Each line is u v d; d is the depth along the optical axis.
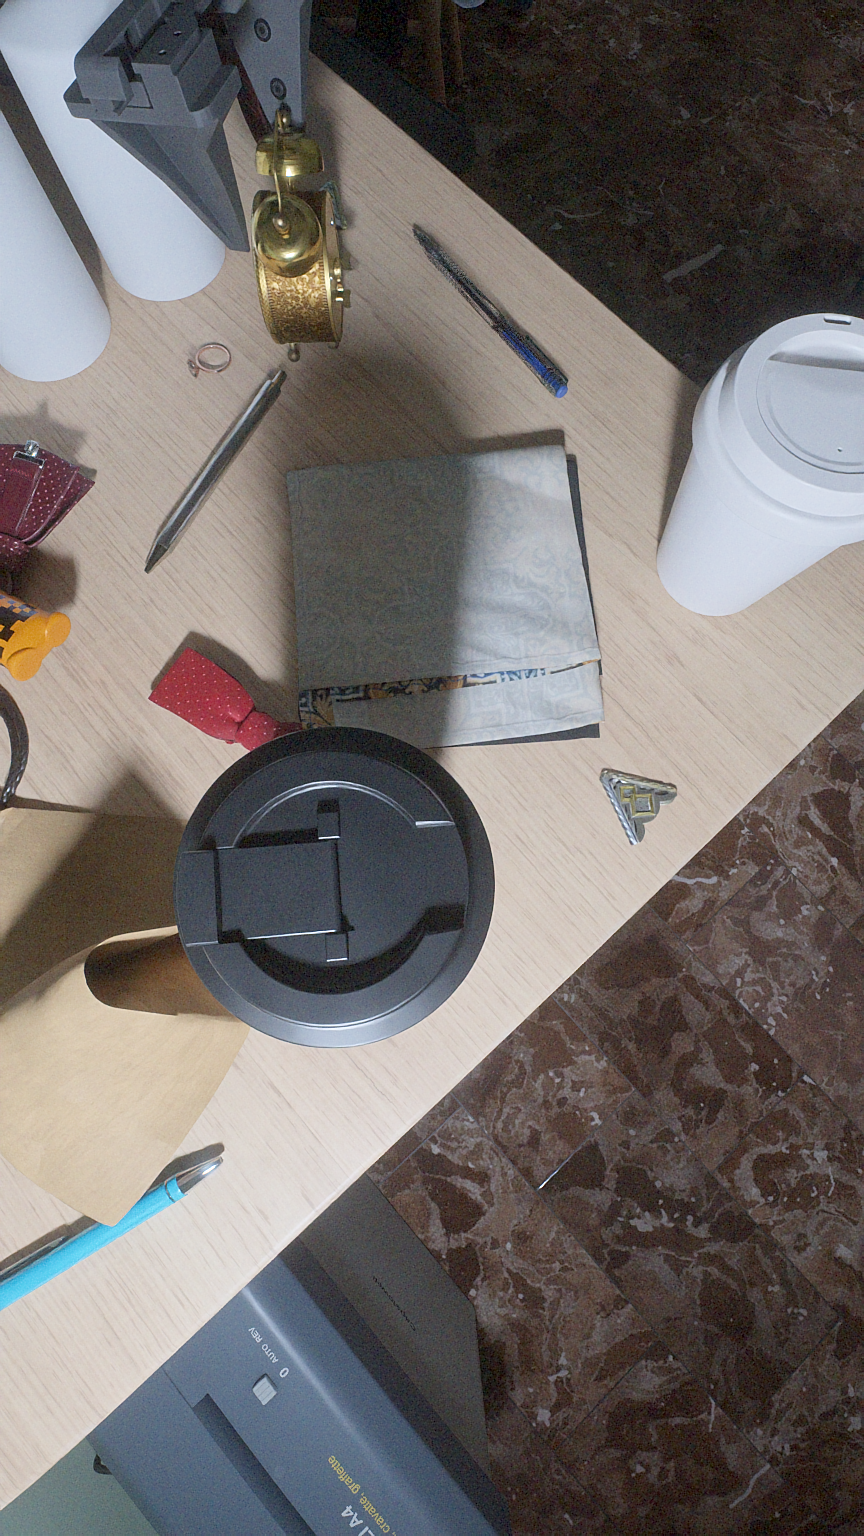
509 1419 0.921
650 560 0.377
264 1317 0.589
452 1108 1.003
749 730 0.357
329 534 0.370
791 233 1.337
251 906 0.181
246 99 0.399
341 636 0.357
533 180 1.359
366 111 0.443
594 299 0.413
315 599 0.363
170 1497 0.560
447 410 0.396
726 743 0.356
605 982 1.041
